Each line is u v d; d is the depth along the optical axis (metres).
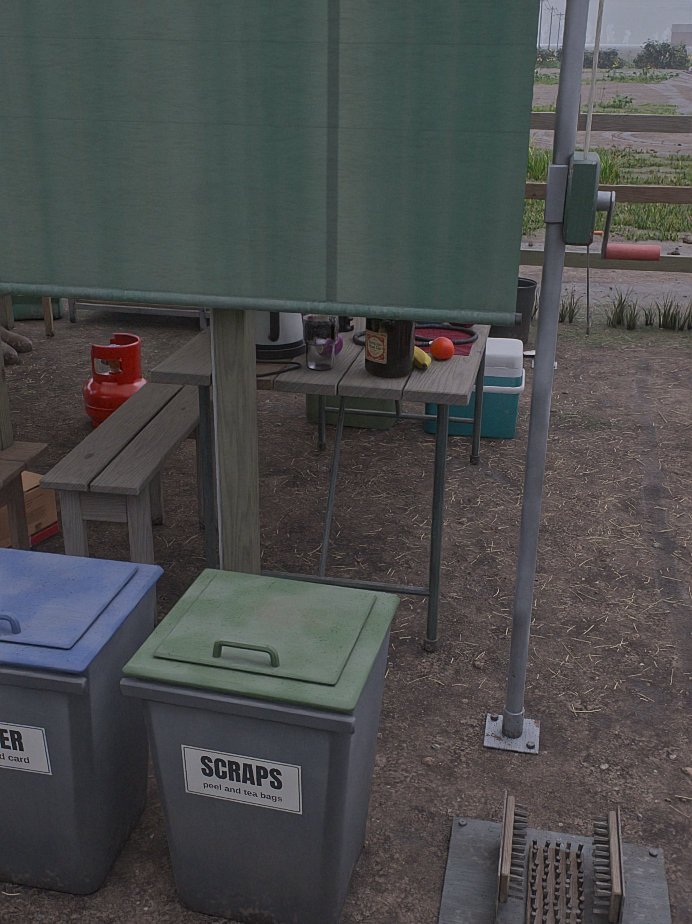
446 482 3.594
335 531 3.221
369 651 1.639
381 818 2.035
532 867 1.864
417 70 1.765
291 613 1.726
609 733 2.296
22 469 2.564
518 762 2.196
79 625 1.684
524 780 2.143
